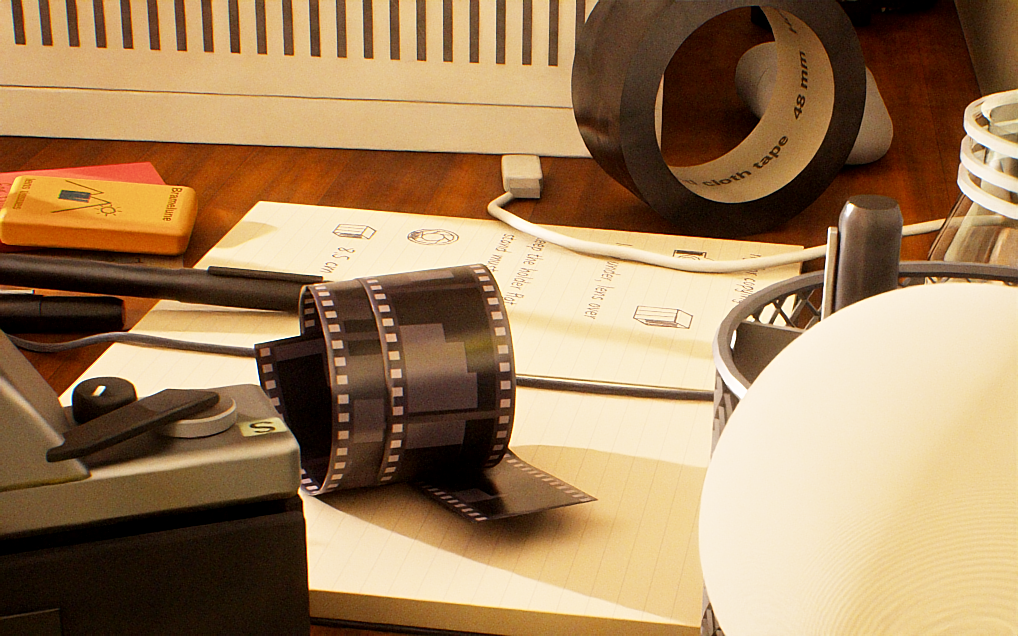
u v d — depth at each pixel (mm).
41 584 390
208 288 647
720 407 378
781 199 777
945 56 1062
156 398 406
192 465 400
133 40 828
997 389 252
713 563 270
